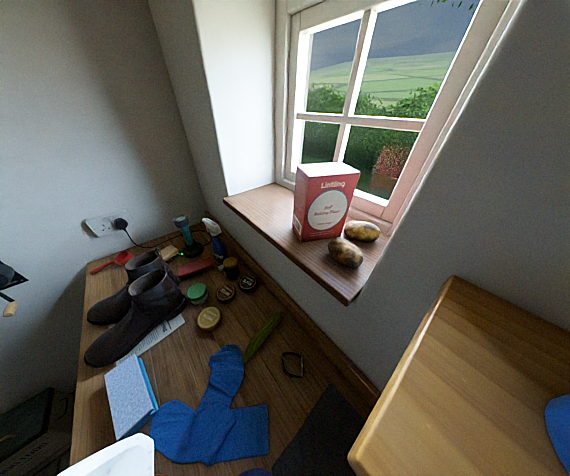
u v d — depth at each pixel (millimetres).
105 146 691
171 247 855
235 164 677
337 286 371
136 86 665
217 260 828
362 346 406
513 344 148
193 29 442
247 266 817
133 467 122
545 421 111
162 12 537
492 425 112
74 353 1019
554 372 133
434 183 192
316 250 460
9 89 513
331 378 488
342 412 433
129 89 658
